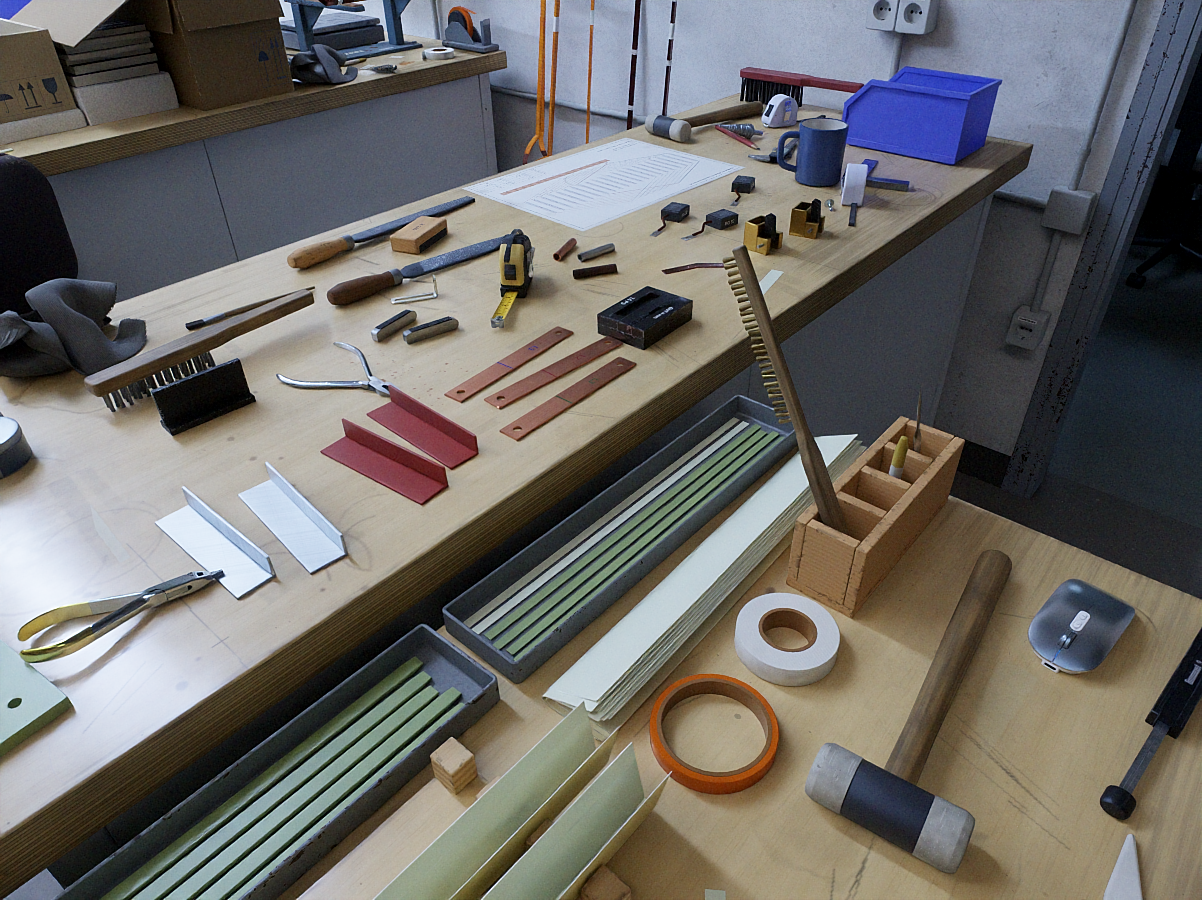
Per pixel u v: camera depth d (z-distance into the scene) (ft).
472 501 2.418
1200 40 4.773
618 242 4.007
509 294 3.490
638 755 1.917
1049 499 6.741
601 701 1.922
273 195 6.875
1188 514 6.570
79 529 2.334
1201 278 10.168
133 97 6.041
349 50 7.909
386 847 1.704
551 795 1.611
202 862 1.698
